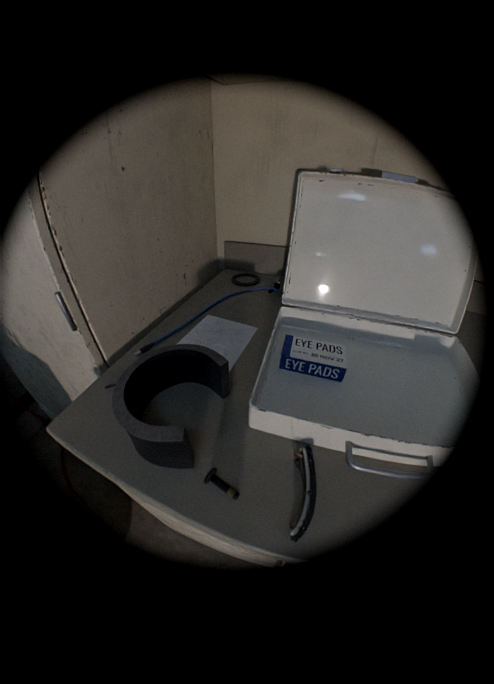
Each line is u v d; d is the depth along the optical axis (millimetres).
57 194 254
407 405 296
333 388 329
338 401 309
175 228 514
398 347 404
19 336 517
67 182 262
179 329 457
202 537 448
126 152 336
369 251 389
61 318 341
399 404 299
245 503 210
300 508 204
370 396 314
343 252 404
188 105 434
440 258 351
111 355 412
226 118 523
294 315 445
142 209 406
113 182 332
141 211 405
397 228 361
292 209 597
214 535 191
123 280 404
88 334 358
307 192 388
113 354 417
